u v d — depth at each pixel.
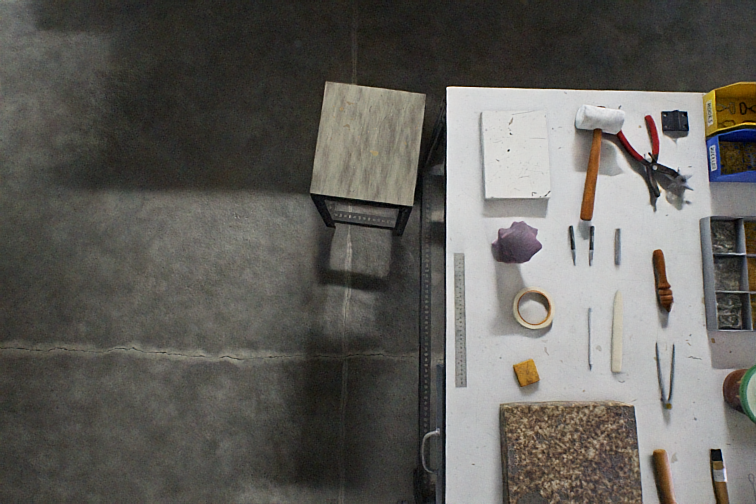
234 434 1.746
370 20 1.979
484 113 1.103
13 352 1.782
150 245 1.842
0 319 1.799
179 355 1.785
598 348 1.050
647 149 1.115
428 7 1.989
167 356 1.784
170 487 1.719
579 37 1.974
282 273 1.830
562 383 1.039
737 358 1.048
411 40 1.968
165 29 1.968
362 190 1.343
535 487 0.966
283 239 1.849
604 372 1.043
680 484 1.011
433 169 1.892
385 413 1.760
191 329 1.798
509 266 1.074
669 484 0.989
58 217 1.855
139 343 1.790
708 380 1.041
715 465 1.005
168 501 1.712
